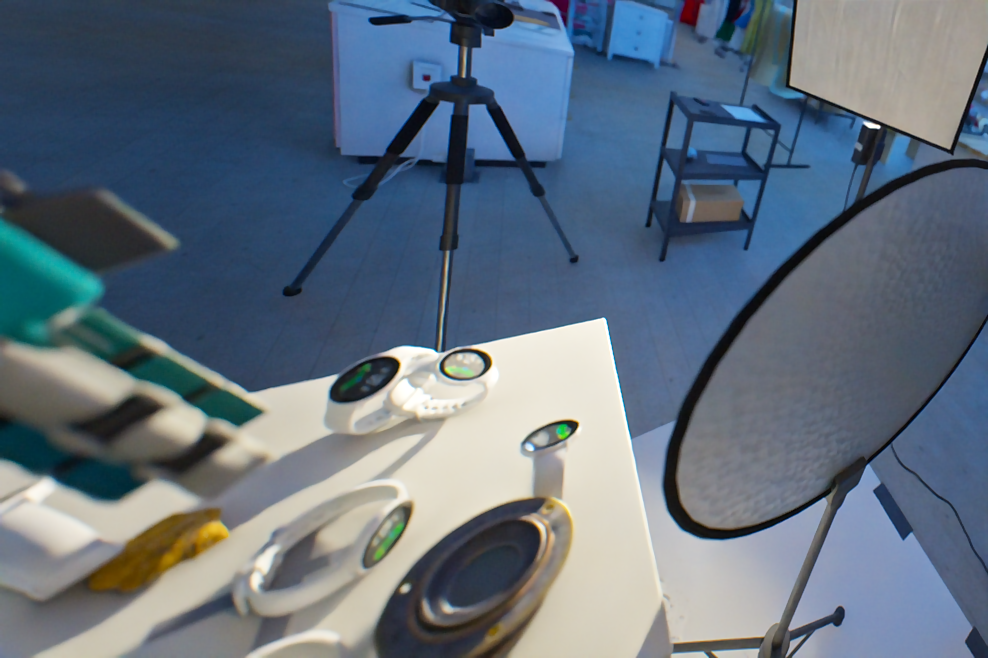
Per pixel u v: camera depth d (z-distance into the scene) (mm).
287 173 1569
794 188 3167
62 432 145
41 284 144
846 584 984
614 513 376
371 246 1399
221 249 1214
